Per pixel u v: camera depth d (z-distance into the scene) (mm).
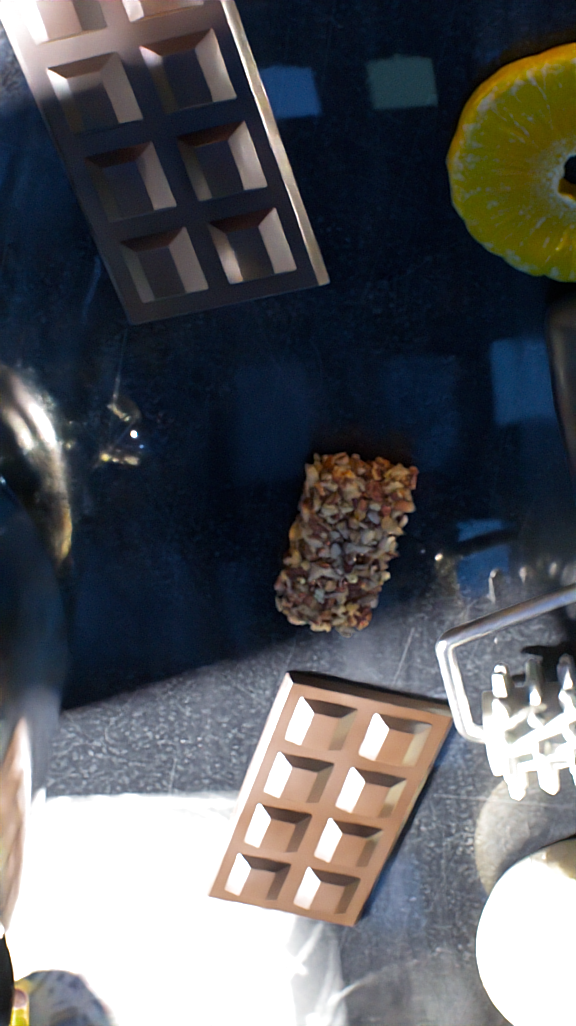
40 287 670
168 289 659
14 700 652
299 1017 918
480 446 705
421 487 718
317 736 789
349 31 607
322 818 825
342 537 716
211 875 854
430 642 766
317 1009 914
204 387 694
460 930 874
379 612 757
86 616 764
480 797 820
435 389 690
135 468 718
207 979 903
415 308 669
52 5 596
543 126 613
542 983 807
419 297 667
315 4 602
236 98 618
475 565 740
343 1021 919
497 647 766
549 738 743
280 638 768
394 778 807
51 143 635
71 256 662
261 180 635
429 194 642
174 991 910
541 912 807
